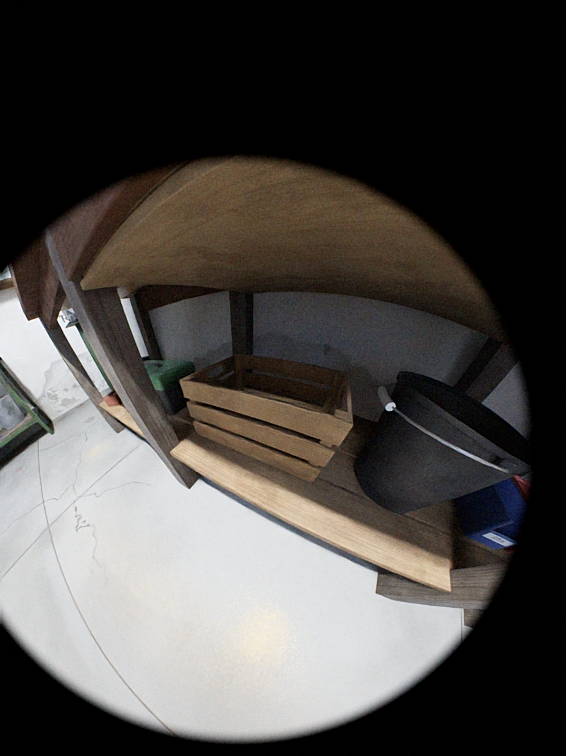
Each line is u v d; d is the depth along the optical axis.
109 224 0.051
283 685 0.193
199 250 0.113
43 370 0.991
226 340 0.706
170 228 0.067
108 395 0.684
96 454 0.809
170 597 0.358
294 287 0.312
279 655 0.249
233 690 0.191
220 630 0.300
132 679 0.185
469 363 0.234
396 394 0.213
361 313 0.359
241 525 0.522
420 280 0.097
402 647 0.192
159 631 0.287
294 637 0.277
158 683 0.190
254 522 0.528
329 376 0.394
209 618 0.323
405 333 0.318
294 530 0.498
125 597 0.342
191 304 0.642
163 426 0.391
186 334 0.799
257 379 0.535
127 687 0.167
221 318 0.631
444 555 0.185
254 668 0.230
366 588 0.335
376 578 0.348
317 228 0.069
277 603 0.346
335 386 0.384
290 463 0.336
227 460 0.418
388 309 0.306
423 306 0.186
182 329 0.785
